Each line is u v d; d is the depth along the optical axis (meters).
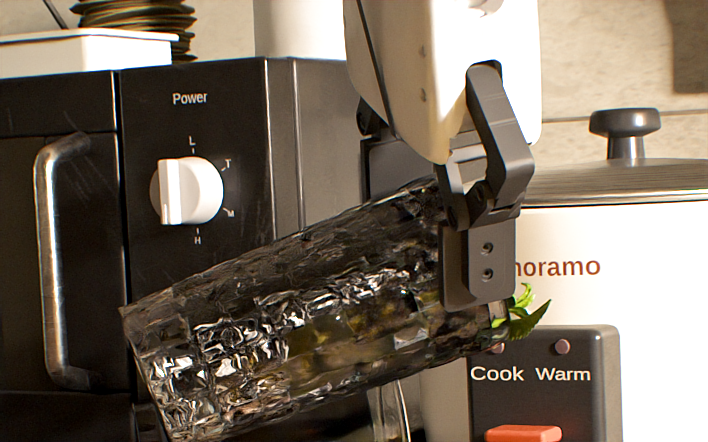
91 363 1.170
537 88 0.722
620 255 0.952
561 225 0.960
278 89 1.094
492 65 0.712
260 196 1.094
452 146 1.292
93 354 1.168
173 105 1.116
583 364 0.938
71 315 1.173
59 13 1.606
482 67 0.711
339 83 1.154
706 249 0.951
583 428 0.942
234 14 1.519
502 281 0.760
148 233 1.136
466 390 1.010
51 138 1.165
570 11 1.376
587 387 0.939
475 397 0.970
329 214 1.146
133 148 1.134
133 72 1.128
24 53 1.244
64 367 1.131
